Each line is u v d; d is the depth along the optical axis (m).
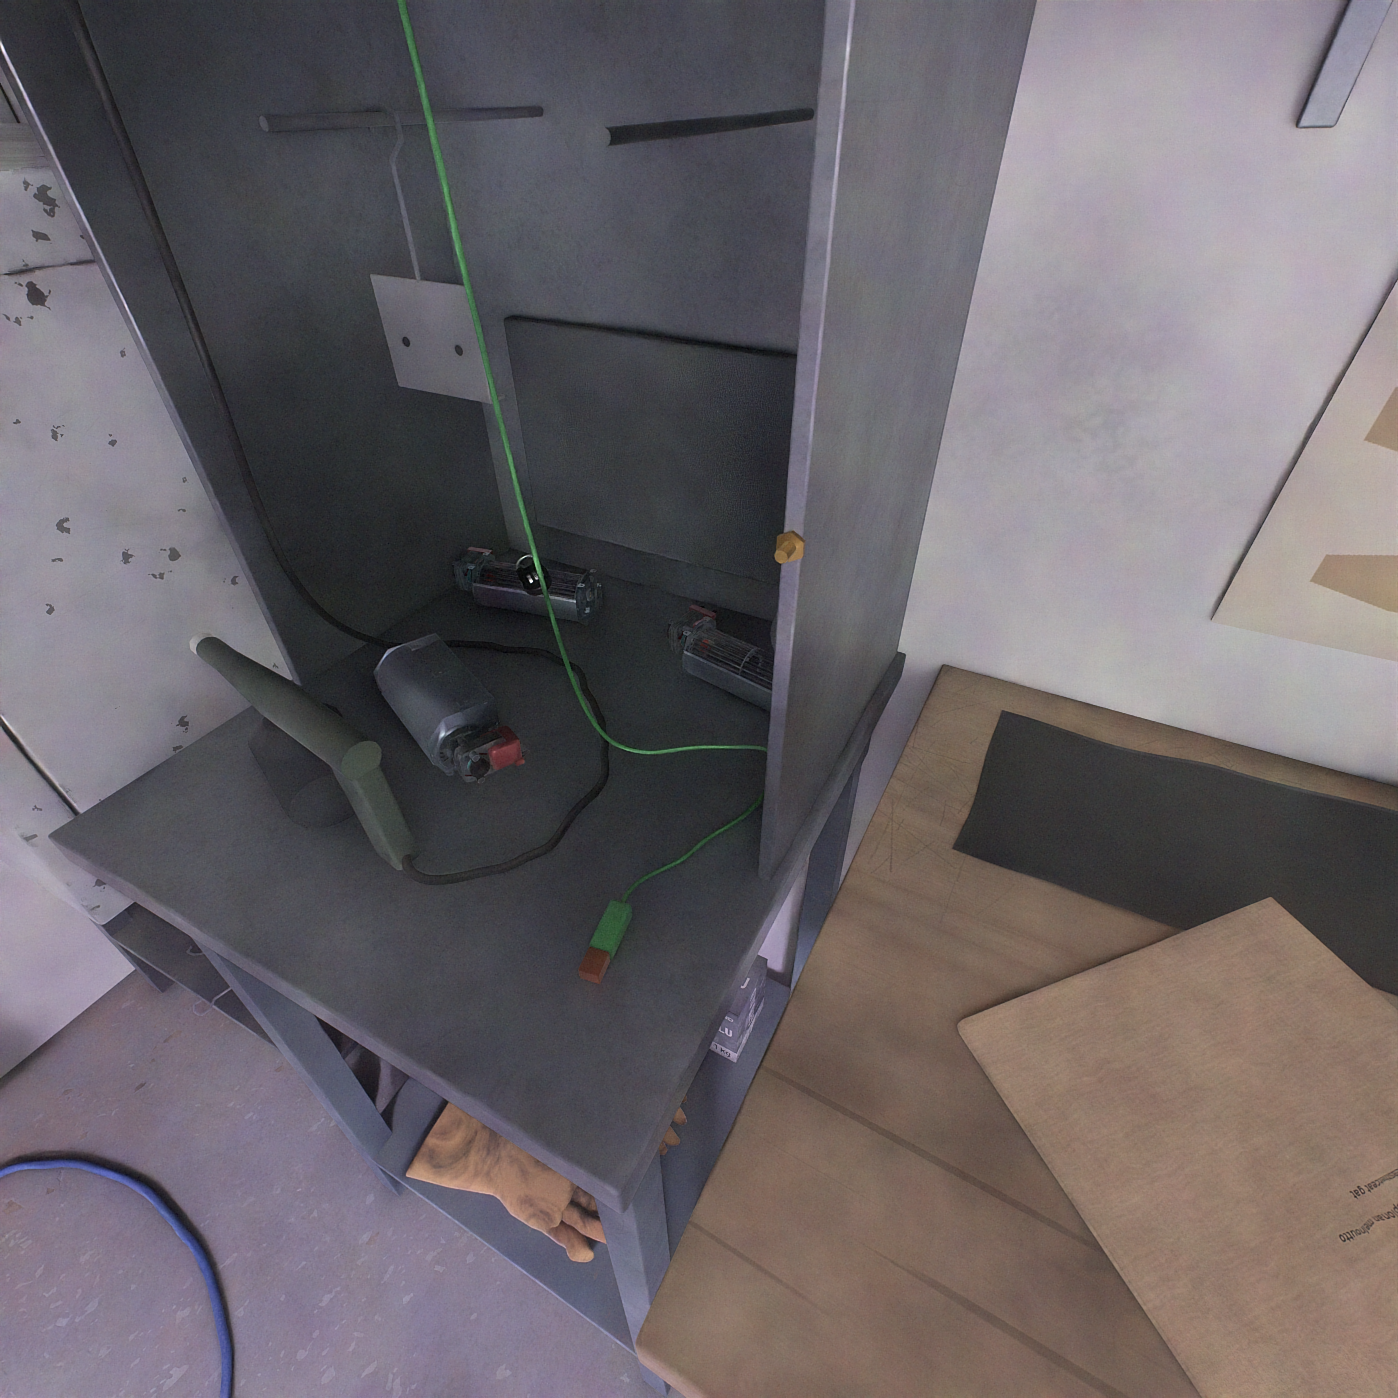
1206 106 0.493
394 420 0.800
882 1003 0.516
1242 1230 0.413
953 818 0.645
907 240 0.405
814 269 0.321
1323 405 0.549
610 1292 0.991
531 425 0.865
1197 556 0.643
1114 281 0.564
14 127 0.929
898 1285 0.398
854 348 0.380
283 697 0.574
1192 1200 0.423
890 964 0.539
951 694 0.776
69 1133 1.302
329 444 0.741
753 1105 0.466
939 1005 0.515
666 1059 0.488
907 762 0.699
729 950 0.548
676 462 0.799
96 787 0.724
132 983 1.512
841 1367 0.374
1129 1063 0.481
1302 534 0.594
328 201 0.672
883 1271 0.402
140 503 0.684
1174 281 0.548
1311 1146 0.446
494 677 0.805
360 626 0.841
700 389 0.737
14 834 0.684
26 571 0.626
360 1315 1.105
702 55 0.595
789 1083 0.476
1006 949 0.548
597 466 0.853
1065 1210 0.424
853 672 0.640
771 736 0.498
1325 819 0.641
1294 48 0.464
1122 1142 0.445
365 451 0.779
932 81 0.363
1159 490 0.627
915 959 0.542
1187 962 0.535
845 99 0.284
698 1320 0.388
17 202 0.559
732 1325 0.386
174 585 0.731
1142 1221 0.415
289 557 0.738
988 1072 0.477
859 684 0.683
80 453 0.634
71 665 0.674
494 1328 1.091
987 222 0.570
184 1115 1.319
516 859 0.602
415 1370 1.059
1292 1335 0.381
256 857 0.620
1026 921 0.566
